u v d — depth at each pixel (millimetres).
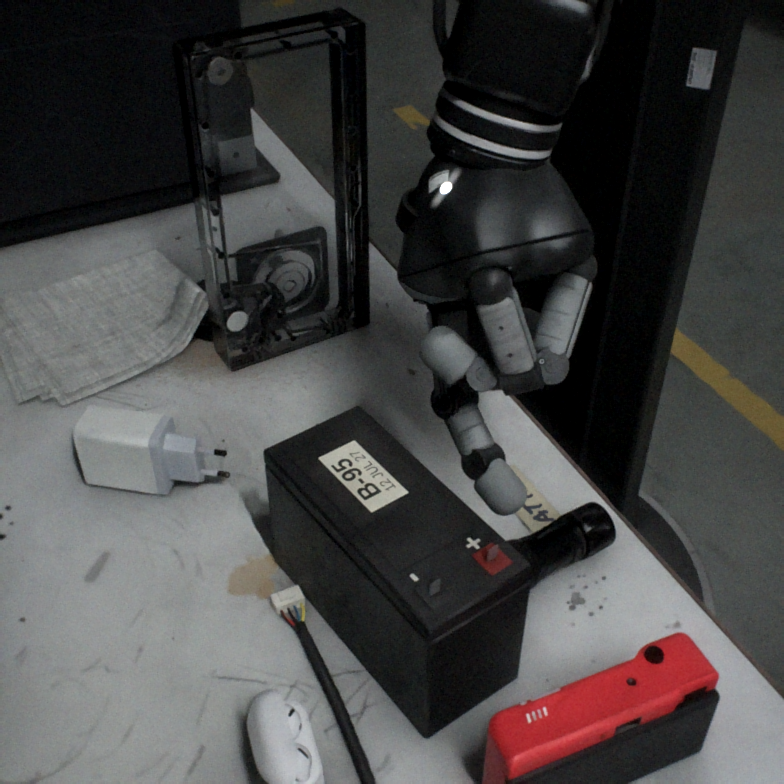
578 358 1134
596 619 586
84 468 655
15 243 893
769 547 1685
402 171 2688
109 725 532
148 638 575
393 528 513
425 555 499
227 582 606
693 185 964
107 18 834
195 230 916
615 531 612
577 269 493
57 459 686
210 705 542
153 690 549
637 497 1350
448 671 499
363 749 522
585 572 613
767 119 2943
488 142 454
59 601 594
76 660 563
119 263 856
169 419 645
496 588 485
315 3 3666
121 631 578
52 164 885
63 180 898
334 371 761
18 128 853
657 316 1055
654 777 511
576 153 990
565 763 463
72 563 617
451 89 464
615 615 589
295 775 461
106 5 828
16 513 648
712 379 2023
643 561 620
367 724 534
